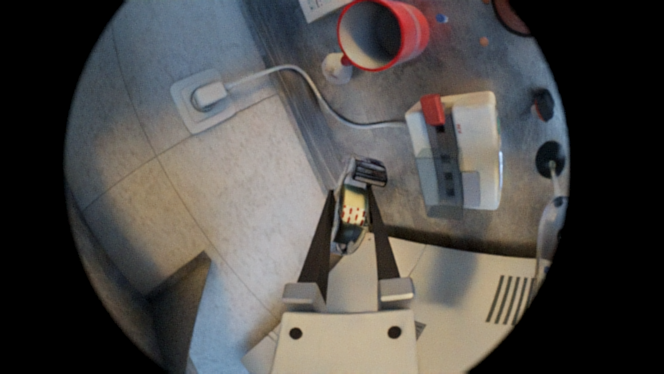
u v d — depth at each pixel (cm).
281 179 40.3
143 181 25.2
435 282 31.8
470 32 19.5
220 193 33.0
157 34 24.6
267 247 38.3
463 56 21.9
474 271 29.4
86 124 18.8
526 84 17.4
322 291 11.7
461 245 36.5
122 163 23.1
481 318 21.5
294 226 42.2
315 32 34.6
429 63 25.6
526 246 25.5
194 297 23.0
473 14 17.8
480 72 21.4
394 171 39.6
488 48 19.0
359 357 6.8
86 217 18.7
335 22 31.1
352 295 37.1
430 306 28.3
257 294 36.6
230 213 34.0
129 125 23.6
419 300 30.3
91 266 13.6
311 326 8.5
